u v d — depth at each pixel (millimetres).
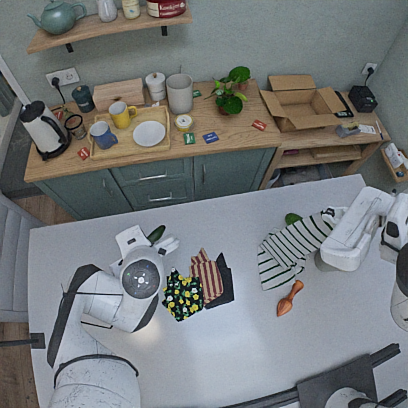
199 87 1171
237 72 986
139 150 968
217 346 730
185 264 846
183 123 1026
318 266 829
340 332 742
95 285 428
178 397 654
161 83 1039
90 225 897
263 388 668
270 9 867
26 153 2075
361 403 490
